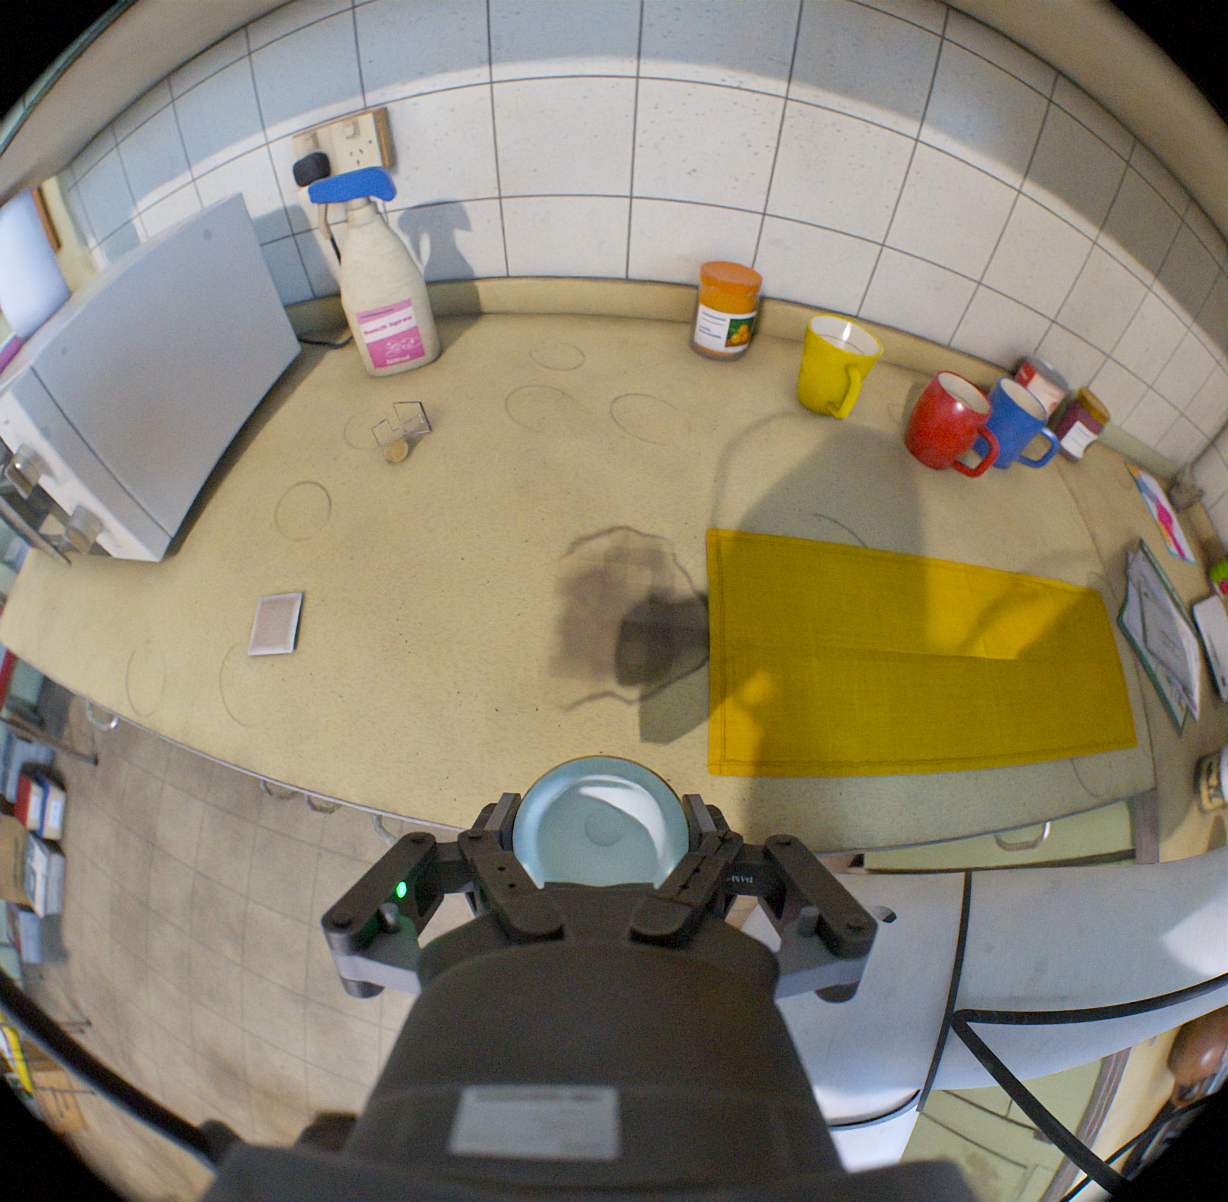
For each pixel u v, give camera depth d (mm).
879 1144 88
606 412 450
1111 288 308
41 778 778
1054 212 267
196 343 320
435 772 285
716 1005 51
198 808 982
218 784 1029
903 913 159
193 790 1006
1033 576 377
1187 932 52
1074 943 92
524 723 305
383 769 284
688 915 93
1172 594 383
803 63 231
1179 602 377
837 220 394
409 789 279
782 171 355
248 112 230
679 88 284
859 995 137
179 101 158
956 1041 98
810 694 318
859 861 1024
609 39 235
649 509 392
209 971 737
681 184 390
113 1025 463
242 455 425
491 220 439
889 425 471
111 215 258
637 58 255
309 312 523
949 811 275
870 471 430
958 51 146
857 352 432
